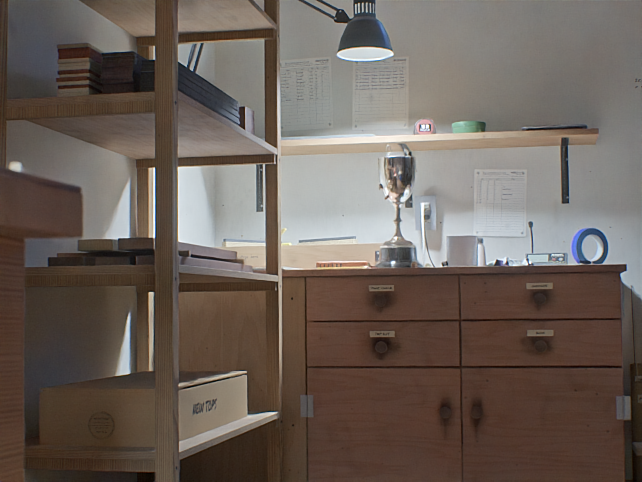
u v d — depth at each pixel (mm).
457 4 3678
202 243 3655
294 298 3071
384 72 3710
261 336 3083
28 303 2403
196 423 2385
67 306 2602
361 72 3727
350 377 3026
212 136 2637
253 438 3071
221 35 2997
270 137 2973
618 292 2901
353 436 3016
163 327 2097
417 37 3698
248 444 3073
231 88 3814
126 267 2157
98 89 2365
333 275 3037
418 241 3659
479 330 2966
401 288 3013
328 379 3038
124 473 2930
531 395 2930
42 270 2191
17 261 940
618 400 2883
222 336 3105
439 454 2968
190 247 2489
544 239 3580
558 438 2910
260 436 3068
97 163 2798
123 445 2204
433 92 3677
